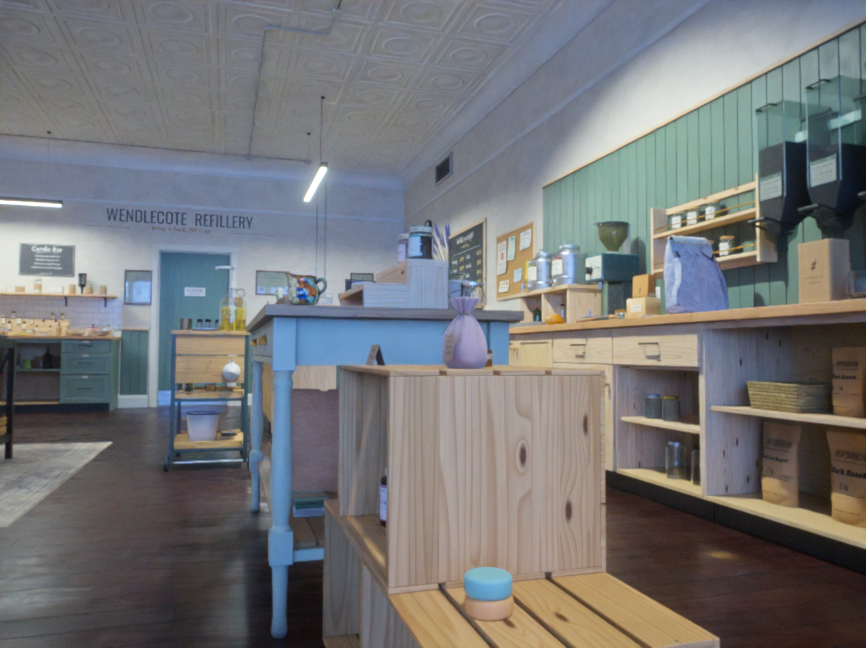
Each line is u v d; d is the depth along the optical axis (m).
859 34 2.742
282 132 7.915
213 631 1.741
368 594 1.152
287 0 4.932
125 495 3.377
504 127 6.350
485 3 4.955
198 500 3.273
